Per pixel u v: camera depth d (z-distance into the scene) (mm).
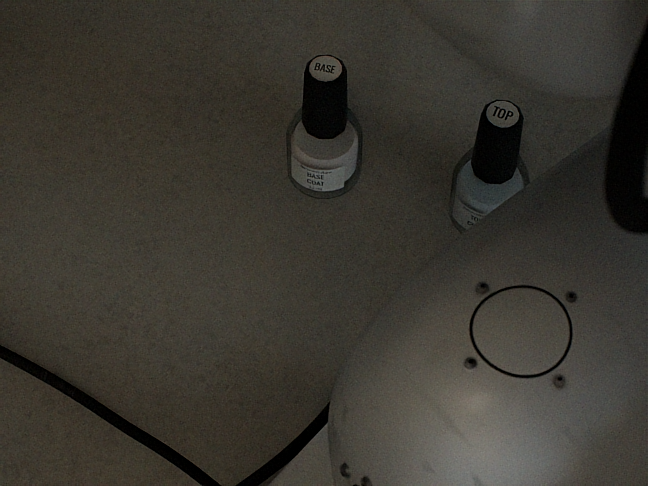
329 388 692
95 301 713
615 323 369
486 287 373
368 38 775
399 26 778
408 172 740
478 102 757
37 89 765
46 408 690
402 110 756
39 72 769
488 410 362
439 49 771
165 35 778
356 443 382
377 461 376
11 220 732
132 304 712
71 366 699
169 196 736
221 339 704
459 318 371
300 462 579
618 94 223
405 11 782
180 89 763
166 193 737
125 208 734
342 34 776
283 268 719
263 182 739
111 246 725
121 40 777
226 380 695
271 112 756
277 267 719
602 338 368
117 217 732
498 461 364
